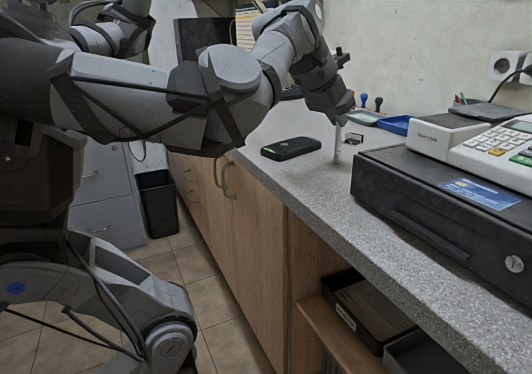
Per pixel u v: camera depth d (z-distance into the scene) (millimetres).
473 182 478
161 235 2162
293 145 868
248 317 1333
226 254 1465
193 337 843
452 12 939
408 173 514
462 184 473
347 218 581
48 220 585
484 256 409
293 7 539
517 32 805
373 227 555
